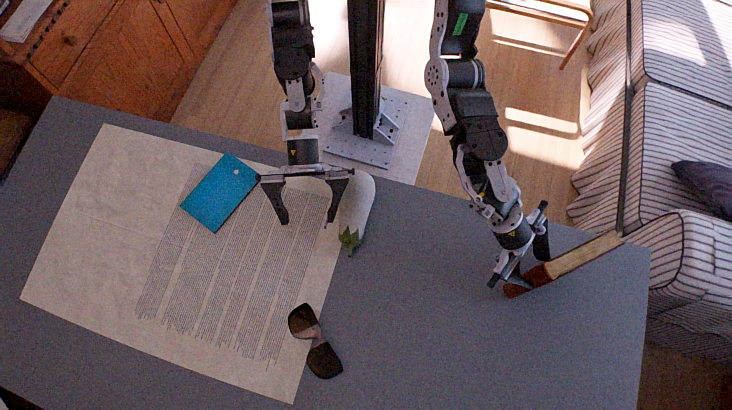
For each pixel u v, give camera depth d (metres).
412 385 0.794
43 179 0.947
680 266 0.959
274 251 0.887
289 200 0.926
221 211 0.908
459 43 0.670
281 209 0.767
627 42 1.654
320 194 0.931
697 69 1.459
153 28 1.498
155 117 1.669
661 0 1.584
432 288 0.859
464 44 0.675
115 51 1.346
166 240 0.895
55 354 0.807
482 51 1.965
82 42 1.186
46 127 0.998
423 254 0.884
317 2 2.074
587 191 1.570
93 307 0.843
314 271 0.872
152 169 0.954
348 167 1.237
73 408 0.770
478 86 0.683
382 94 1.312
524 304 0.846
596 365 0.800
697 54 1.476
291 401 0.784
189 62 1.787
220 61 1.951
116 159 0.964
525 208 1.692
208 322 0.835
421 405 0.781
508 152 1.779
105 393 0.783
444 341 0.823
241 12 2.057
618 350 0.809
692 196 1.279
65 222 0.909
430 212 0.916
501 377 0.797
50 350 0.810
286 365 0.807
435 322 0.836
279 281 0.865
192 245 0.891
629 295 0.848
